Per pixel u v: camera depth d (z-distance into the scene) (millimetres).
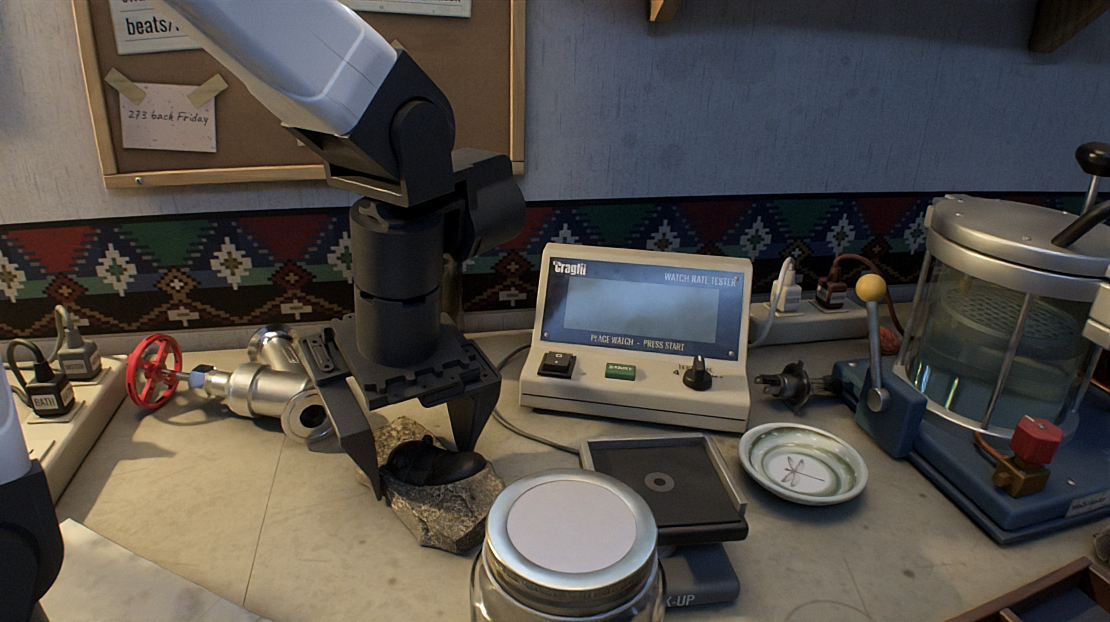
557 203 677
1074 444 479
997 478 426
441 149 359
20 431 237
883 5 660
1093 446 475
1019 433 416
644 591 254
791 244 756
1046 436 403
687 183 698
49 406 472
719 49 646
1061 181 805
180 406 561
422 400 427
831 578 398
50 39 518
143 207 593
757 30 645
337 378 438
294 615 364
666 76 646
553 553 254
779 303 697
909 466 505
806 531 438
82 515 426
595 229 698
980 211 494
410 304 404
